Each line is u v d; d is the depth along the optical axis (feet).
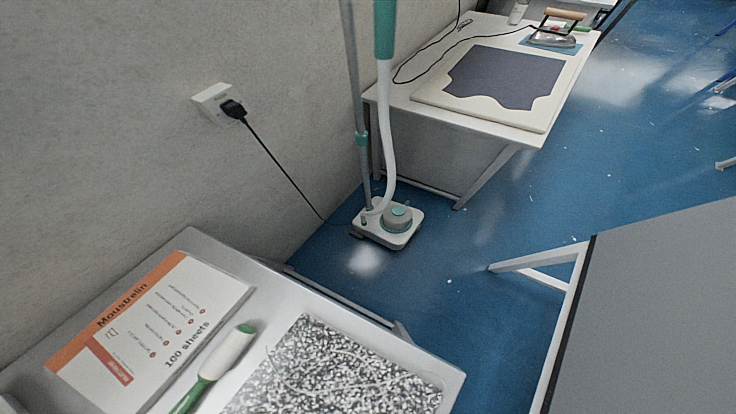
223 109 1.643
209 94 1.570
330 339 1.558
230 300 1.656
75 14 1.013
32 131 1.101
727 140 5.950
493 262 4.377
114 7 1.088
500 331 3.778
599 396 1.295
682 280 1.291
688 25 9.320
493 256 4.438
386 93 1.563
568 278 4.203
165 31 1.274
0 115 1.006
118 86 1.248
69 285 1.613
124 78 1.249
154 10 1.196
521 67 3.245
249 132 2.094
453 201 5.103
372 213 2.764
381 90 1.540
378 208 2.552
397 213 3.548
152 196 1.724
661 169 5.486
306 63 2.168
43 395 1.473
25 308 1.481
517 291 4.098
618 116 6.498
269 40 1.765
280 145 2.512
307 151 2.974
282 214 3.359
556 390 1.542
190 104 1.579
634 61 7.978
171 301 1.657
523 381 3.434
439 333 3.776
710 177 5.343
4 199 1.151
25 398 1.466
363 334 1.624
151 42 1.254
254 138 2.177
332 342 1.548
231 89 1.630
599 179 5.359
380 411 1.361
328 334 1.573
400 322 3.868
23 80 1.002
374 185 5.364
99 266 1.703
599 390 1.314
